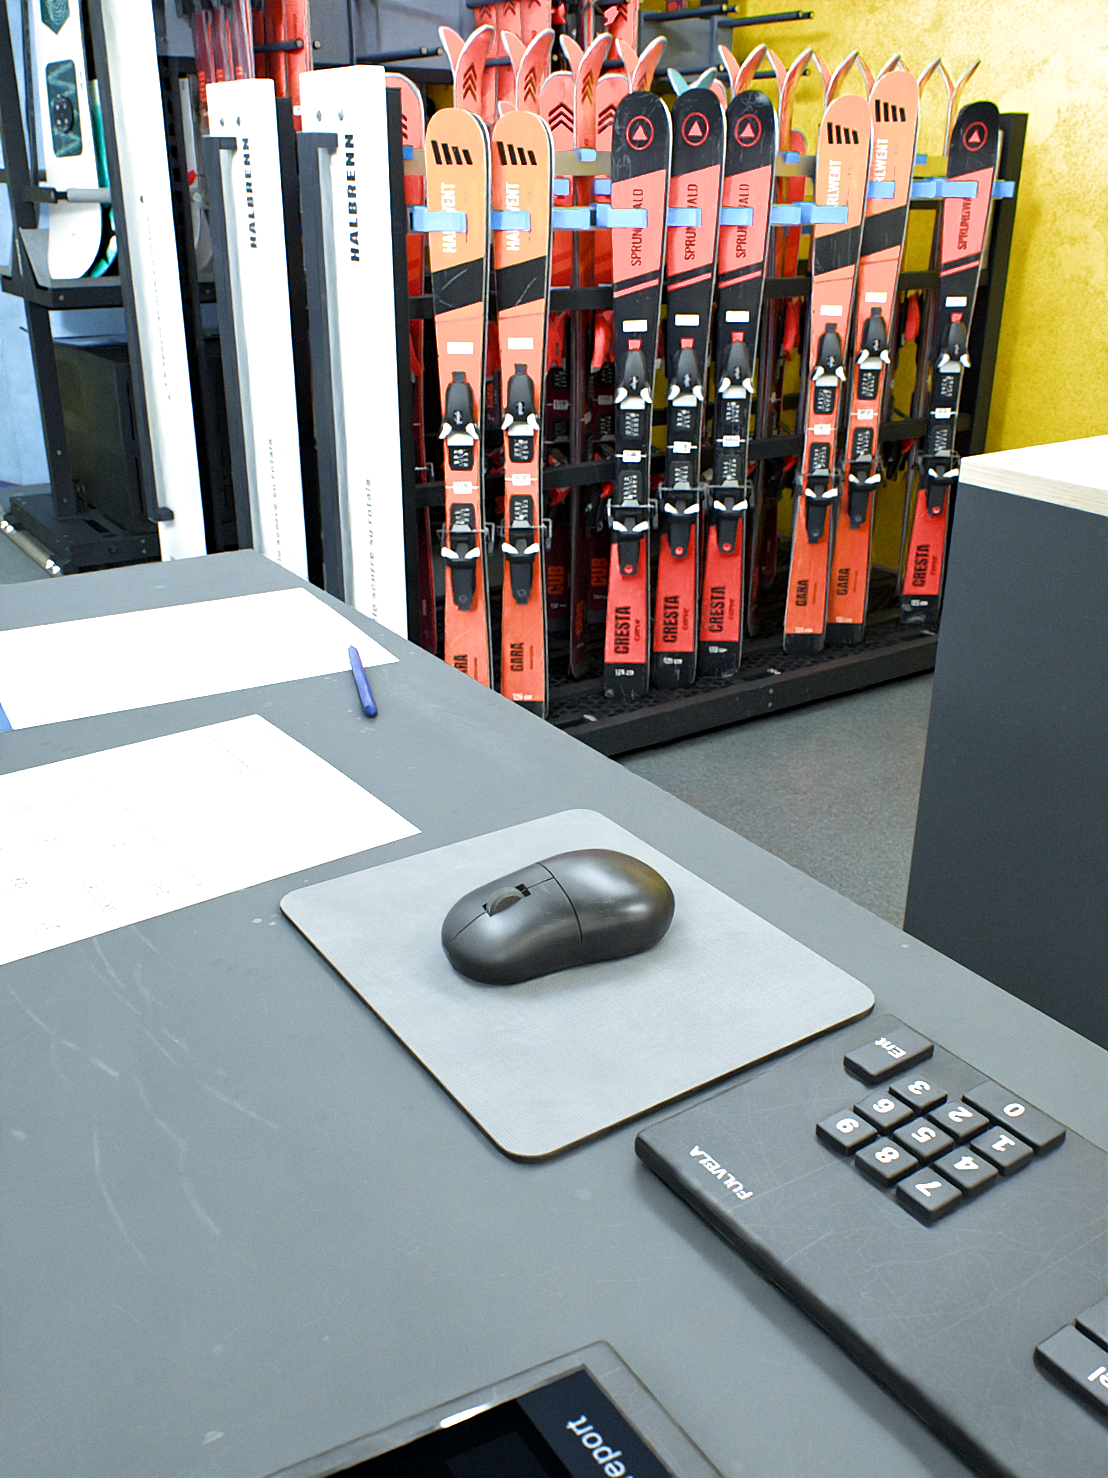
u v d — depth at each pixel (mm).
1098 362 3436
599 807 760
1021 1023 570
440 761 817
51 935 629
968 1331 401
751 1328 419
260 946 622
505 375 2574
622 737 2871
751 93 2624
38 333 4235
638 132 2548
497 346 2688
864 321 3042
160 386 3409
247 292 2799
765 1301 429
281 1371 403
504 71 3443
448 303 2454
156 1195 472
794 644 3279
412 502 2623
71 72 3847
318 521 3044
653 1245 451
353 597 2679
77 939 627
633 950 600
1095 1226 441
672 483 2875
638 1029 558
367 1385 399
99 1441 381
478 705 903
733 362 2811
